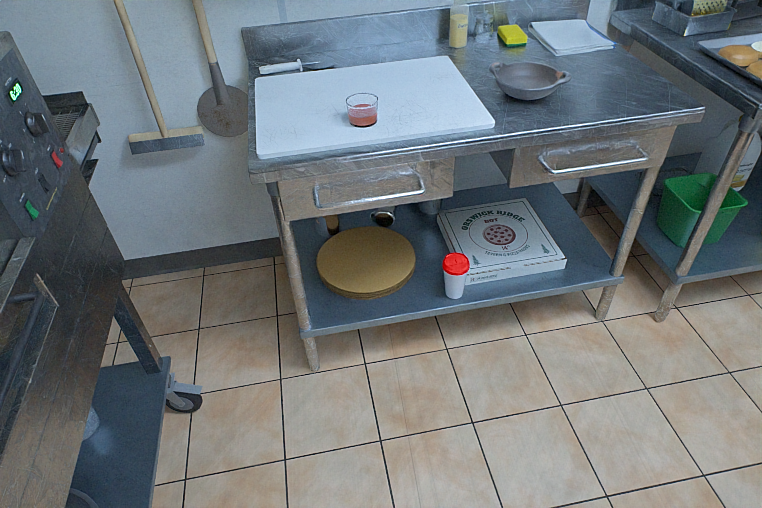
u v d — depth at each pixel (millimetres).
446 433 1709
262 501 1574
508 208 2089
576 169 1407
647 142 1457
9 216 931
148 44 1713
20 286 878
